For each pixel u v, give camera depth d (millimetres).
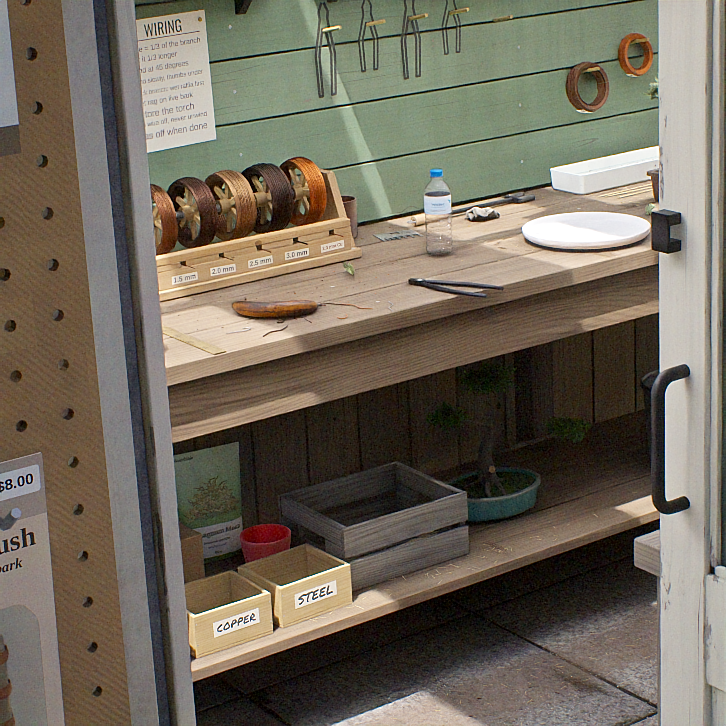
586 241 3842
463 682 3923
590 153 4555
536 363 4462
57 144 892
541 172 4477
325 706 3852
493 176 4394
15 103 822
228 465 3950
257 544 3798
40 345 910
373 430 4384
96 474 944
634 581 4364
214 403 3345
